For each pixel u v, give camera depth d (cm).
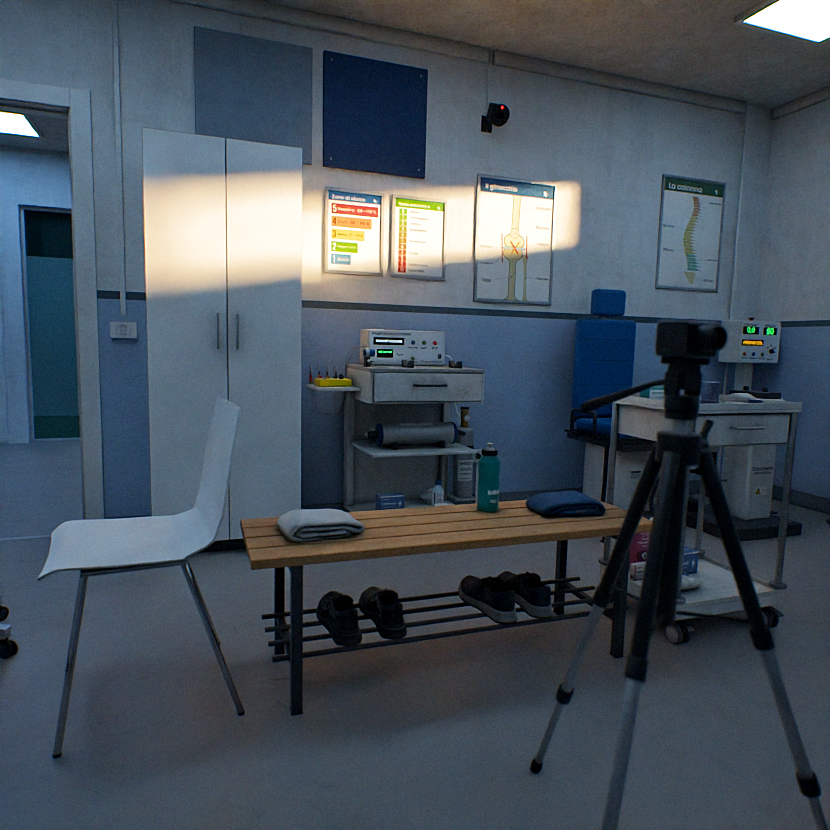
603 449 364.9
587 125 384.2
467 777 146.5
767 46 343.2
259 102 316.4
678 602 210.4
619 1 302.7
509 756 154.4
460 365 314.0
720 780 147.7
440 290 364.1
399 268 353.5
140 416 316.9
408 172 346.9
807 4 296.7
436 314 365.0
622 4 305.3
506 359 384.0
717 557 309.2
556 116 376.4
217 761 149.9
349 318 347.7
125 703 172.8
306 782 143.5
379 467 349.2
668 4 304.3
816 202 404.0
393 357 329.8
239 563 284.0
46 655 197.7
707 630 227.5
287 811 134.5
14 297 572.8
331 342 345.8
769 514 357.3
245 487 294.7
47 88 286.1
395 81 338.6
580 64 370.5
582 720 170.2
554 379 397.3
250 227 281.9
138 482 320.2
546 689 185.3
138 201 305.3
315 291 339.6
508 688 185.3
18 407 584.1
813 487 409.0
